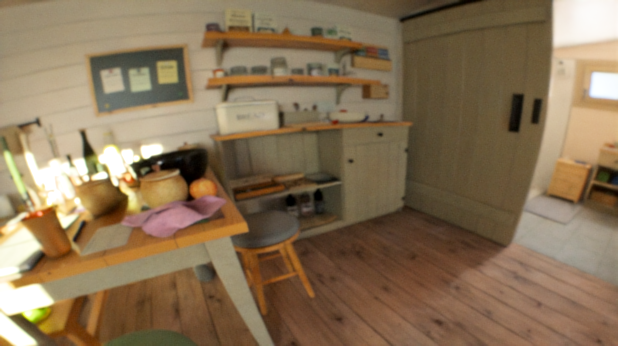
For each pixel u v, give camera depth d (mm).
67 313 503
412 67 1695
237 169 1577
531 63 1037
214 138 1171
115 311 1001
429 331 972
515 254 1484
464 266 1407
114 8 753
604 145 2057
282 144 1672
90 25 733
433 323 1014
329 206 1993
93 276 404
